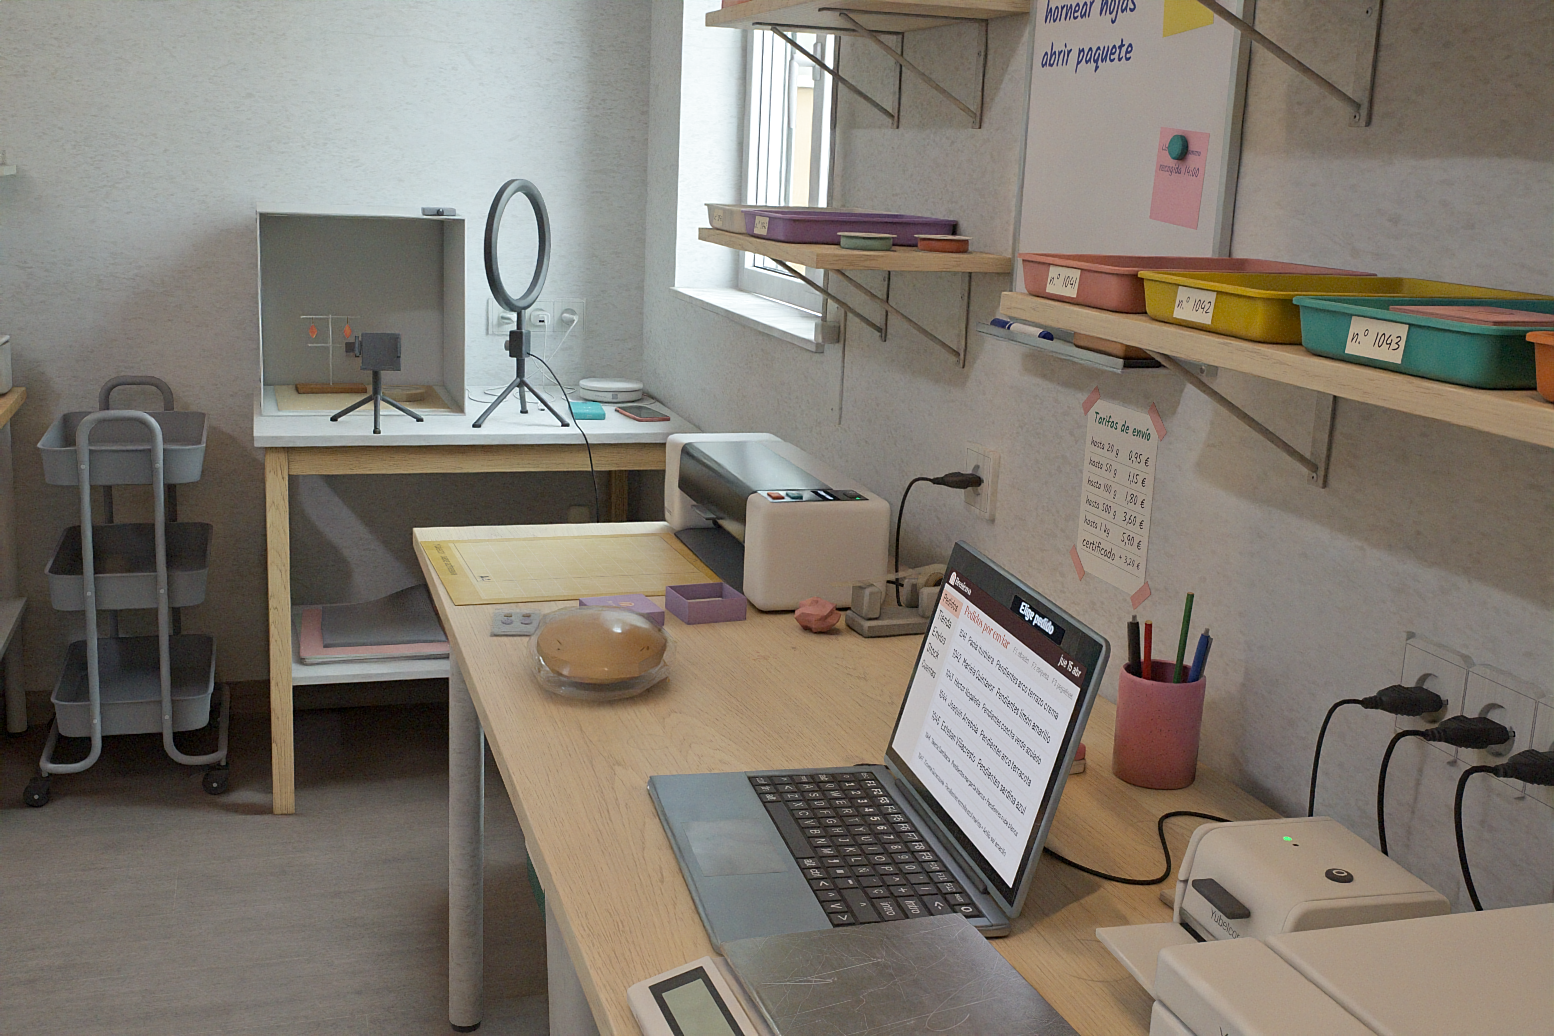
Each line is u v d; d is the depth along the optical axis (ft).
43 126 11.130
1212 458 5.111
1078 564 5.961
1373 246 4.351
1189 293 3.758
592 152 12.247
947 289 7.047
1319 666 4.615
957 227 6.932
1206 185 5.049
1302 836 3.611
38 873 9.571
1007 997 3.352
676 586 6.562
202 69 11.342
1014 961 3.781
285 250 11.637
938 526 7.200
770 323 9.421
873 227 6.775
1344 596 4.501
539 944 8.985
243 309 11.765
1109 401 5.723
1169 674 5.024
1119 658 5.697
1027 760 3.995
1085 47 5.763
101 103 11.203
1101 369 5.773
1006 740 4.129
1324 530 4.579
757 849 4.236
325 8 11.487
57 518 11.705
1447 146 4.072
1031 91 6.171
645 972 3.656
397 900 9.430
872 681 5.762
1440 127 4.094
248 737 11.865
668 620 6.399
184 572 10.387
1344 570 4.499
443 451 10.370
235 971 8.553
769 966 3.437
